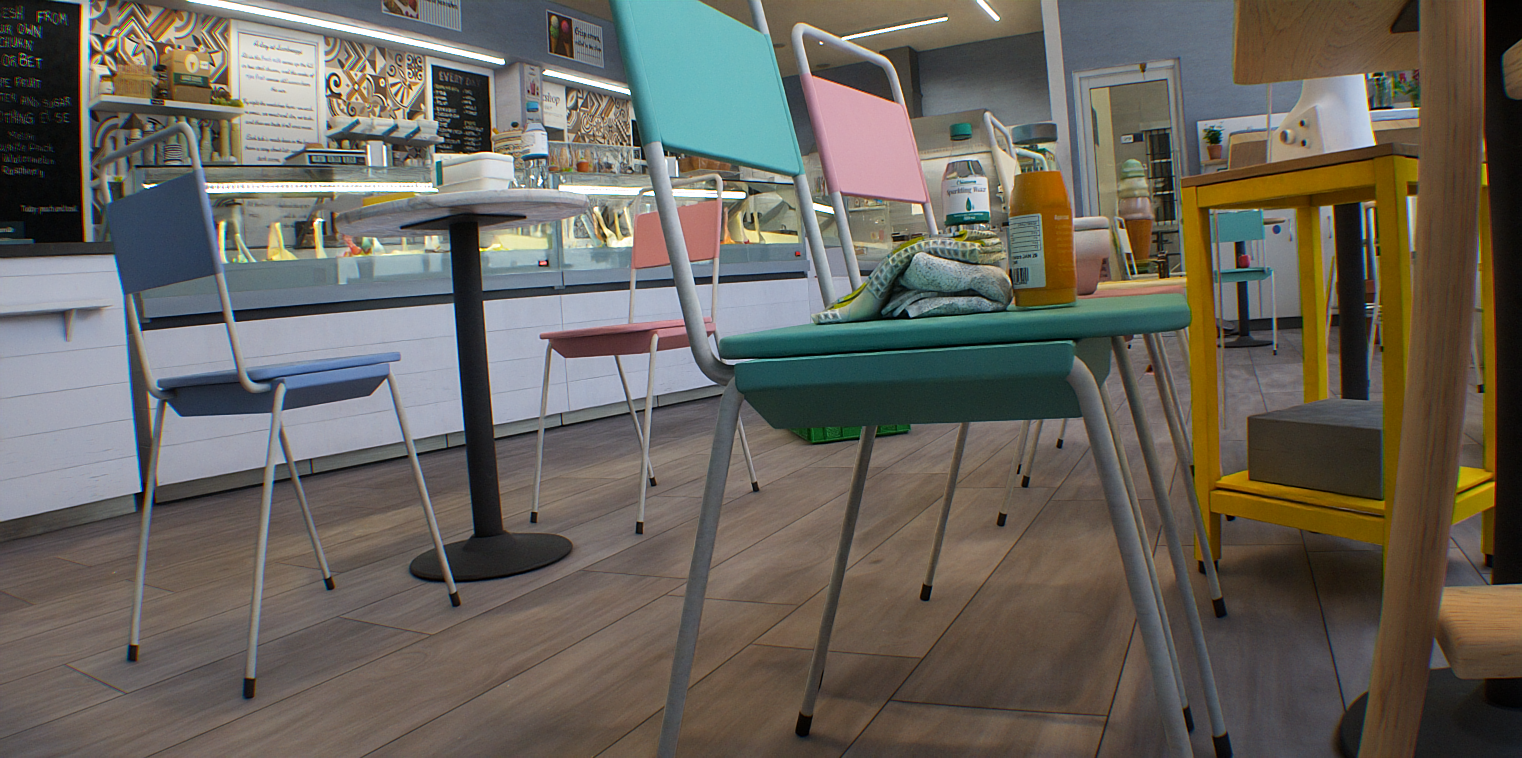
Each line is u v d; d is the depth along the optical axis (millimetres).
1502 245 821
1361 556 1573
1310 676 1140
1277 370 4519
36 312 2806
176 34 5646
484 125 8470
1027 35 11364
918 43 11589
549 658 1538
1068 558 1831
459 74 8176
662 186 782
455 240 2169
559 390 4880
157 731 1242
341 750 1196
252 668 1393
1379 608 1320
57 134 4881
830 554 2055
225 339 3509
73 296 2971
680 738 1207
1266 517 1482
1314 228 1715
